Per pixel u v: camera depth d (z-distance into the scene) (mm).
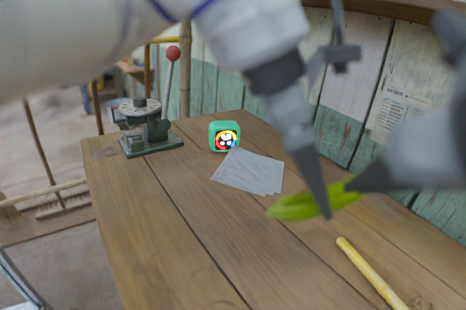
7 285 858
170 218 453
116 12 139
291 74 200
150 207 472
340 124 659
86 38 117
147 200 488
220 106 1168
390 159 115
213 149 650
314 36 649
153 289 323
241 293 333
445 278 344
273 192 544
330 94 662
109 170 562
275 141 772
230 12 166
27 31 71
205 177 576
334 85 643
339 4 180
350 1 379
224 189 544
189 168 603
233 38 178
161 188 526
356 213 502
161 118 595
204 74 1221
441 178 95
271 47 176
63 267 1029
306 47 684
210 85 1198
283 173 619
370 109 625
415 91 464
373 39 512
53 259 1054
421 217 495
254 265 378
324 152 730
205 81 1230
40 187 1506
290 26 173
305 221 474
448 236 438
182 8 185
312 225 466
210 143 647
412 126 105
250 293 333
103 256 1135
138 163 601
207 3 167
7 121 2378
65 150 1959
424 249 409
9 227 1117
